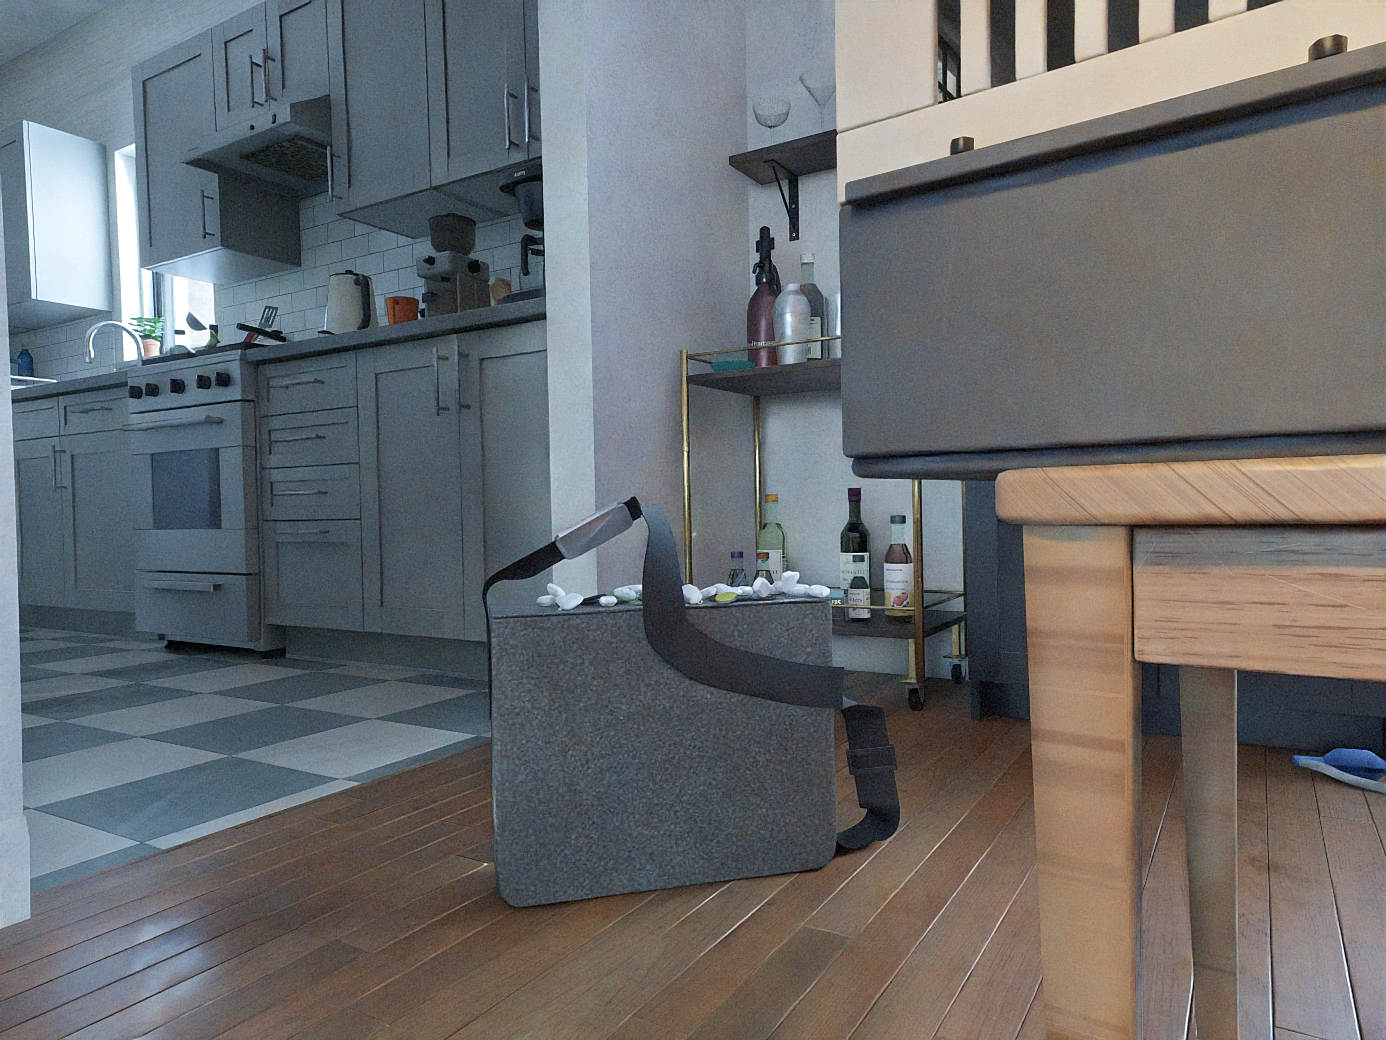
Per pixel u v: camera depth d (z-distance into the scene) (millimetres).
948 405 417
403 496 2370
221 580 2712
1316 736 1542
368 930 954
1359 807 1274
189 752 1685
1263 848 1130
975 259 408
